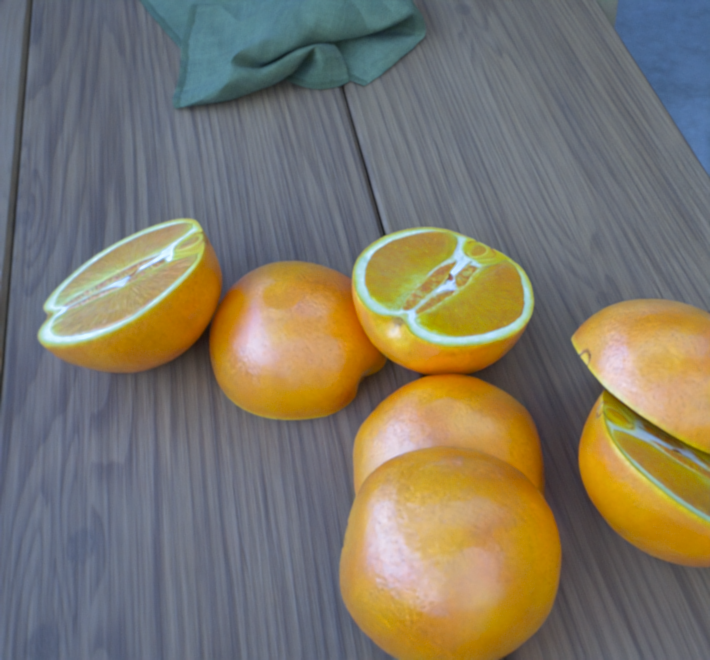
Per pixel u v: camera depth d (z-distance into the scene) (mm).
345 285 407
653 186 497
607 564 355
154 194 486
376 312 368
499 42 583
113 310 374
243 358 383
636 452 317
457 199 488
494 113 536
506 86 553
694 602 346
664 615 343
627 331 346
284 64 530
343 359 388
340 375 388
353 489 374
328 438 390
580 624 340
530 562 307
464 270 405
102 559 353
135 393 403
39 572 349
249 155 508
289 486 375
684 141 522
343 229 471
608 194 492
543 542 315
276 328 381
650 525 311
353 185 493
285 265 409
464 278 400
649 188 496
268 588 347
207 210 479
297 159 506
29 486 373
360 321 381
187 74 552
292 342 380
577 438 392
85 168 498
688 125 1884
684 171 506
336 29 548
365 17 559
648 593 348
